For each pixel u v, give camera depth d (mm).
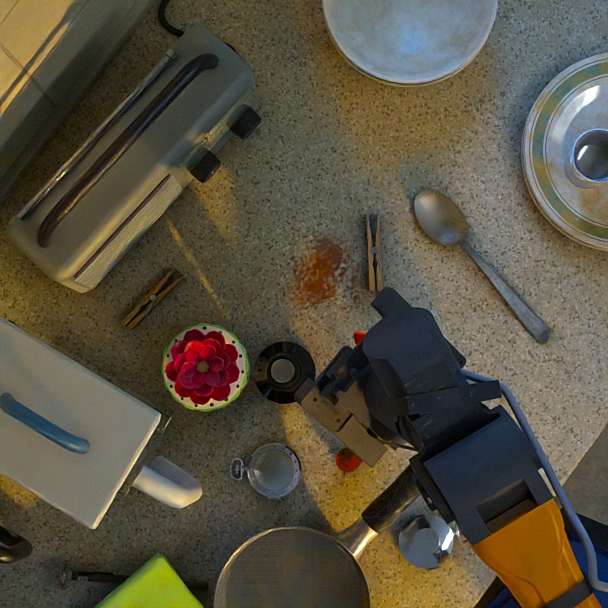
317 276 1446
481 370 1437
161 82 1314
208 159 1387
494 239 1446
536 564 1069
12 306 1449
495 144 1452
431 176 1451
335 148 1454
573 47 1457
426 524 1414
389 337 1120
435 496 1082
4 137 1368
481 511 1074
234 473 1434
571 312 1440
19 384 1195
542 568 1069
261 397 1439
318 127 1456
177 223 1452
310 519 1430
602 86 1437
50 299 1449
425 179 1451
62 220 1276
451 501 1070
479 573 1424
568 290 1441
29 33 1245
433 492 1084
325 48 1461
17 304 1449
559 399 1434
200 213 1452
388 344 1113
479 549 1073
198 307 1446
